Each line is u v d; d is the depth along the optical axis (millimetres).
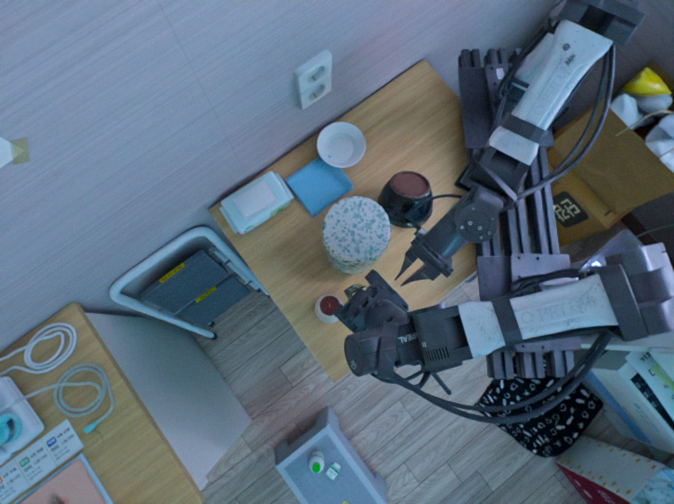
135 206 782
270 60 679
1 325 825
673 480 1174
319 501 1355
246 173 969
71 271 828
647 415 1325
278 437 1579
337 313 683
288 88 783
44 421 886
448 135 1019
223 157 841
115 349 990
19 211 596
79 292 925
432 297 946
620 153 1166
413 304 943
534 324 494
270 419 1590
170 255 1081
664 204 1520
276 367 1626
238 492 1542
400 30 872
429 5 862
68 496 847
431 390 1615
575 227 1451
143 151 664
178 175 789
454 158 1008
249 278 1505
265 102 772
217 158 829
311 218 978
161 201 828
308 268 956
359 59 864
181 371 1275
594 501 1416
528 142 623
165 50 526
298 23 647
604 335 513
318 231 972
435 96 1038
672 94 1145
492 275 910
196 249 1164
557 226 1533
